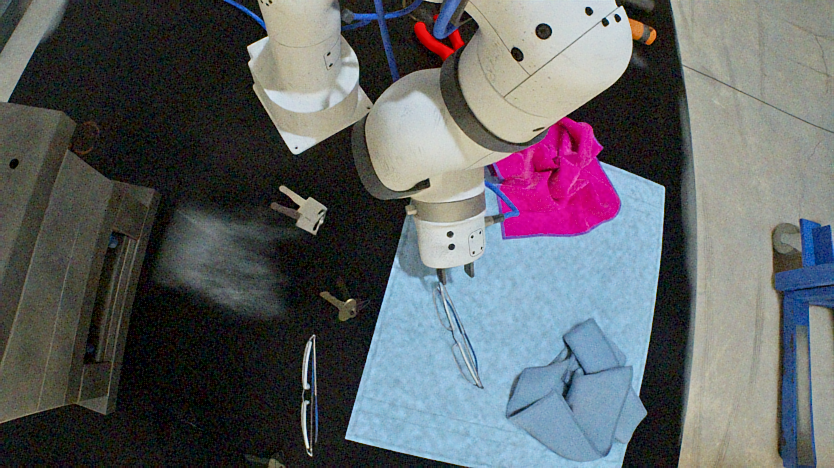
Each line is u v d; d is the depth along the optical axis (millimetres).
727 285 1617
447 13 206
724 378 1512
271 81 505
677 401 549
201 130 556
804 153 1902
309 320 516
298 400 491
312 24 380
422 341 524
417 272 544
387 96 311
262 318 509
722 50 1980
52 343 322
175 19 594
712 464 1414
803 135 1936
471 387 518
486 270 556
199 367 483
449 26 246
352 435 485
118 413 451
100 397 429
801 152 1899
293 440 478
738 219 1709
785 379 1498
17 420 424
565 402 502
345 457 481
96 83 552
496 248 565
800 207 1800
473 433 504
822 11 2278
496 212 577
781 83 2011
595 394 496
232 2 606
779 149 1871
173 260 510
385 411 498
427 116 293
